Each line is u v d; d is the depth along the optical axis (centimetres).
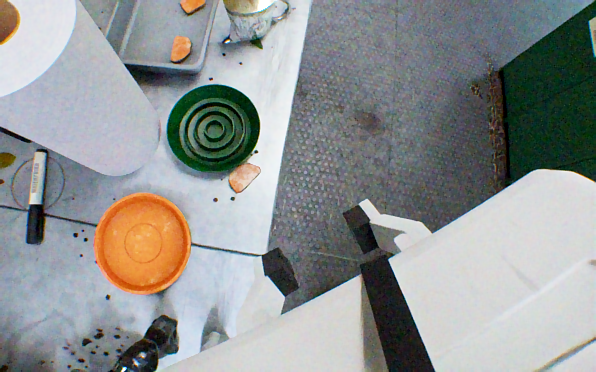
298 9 48.2
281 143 43.2
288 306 124.8
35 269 34.1
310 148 139.3
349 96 147.9
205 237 39.1
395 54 158.3
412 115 152.6
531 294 6.9
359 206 14.3
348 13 158.2
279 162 42.7
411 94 155.1
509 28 183.0
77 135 24.5
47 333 33.0
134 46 41.6
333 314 9.2
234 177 40.3
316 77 146.7
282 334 9.4
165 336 31.4
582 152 110.2
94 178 37.7
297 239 130.7
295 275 127.7
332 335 8.7
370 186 141.1
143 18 42.7
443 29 169.5
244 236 40.0
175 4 44.1
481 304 7.4
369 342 8.0
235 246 39.6
